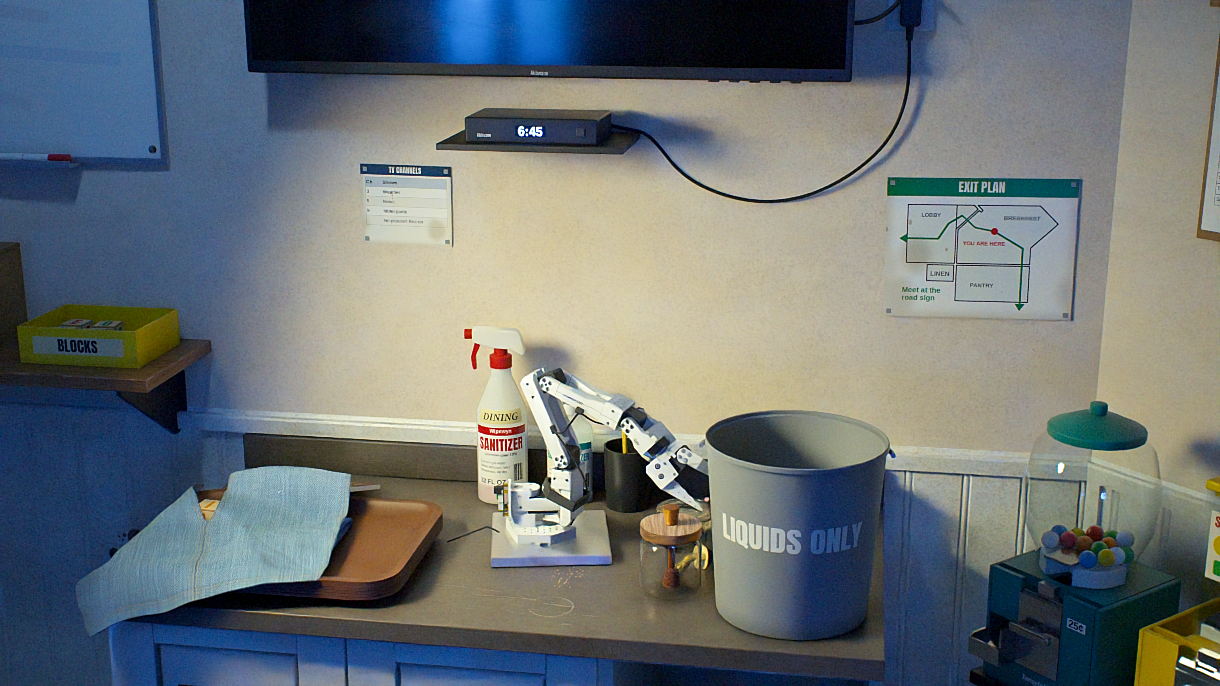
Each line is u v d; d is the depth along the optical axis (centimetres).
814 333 238.5
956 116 226.3
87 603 207.8
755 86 230.1
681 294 240.5
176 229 252.4
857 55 226.4
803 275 236.4
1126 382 228.7
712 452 196.4
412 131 241.1
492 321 247.1
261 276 252.0
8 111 251.2
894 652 249.6
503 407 238.9
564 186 239.2
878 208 231.8
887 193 230.6
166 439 262.3
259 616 205.4
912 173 229.5
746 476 191.9
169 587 206.8
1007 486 239.1
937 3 222.6
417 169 242.3
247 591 207.3
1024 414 236.2
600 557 219.5
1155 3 215.0
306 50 231.6
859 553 195.9
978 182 227.9
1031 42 221.8
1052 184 226.2
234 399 258.7
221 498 236.5
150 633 212.6
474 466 252.0
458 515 238.5
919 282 233.3
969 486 240.5
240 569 207.1
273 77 242.7
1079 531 218.8
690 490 246.5
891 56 225.6
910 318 235.3
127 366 239.9
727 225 236.4
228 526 219.4
